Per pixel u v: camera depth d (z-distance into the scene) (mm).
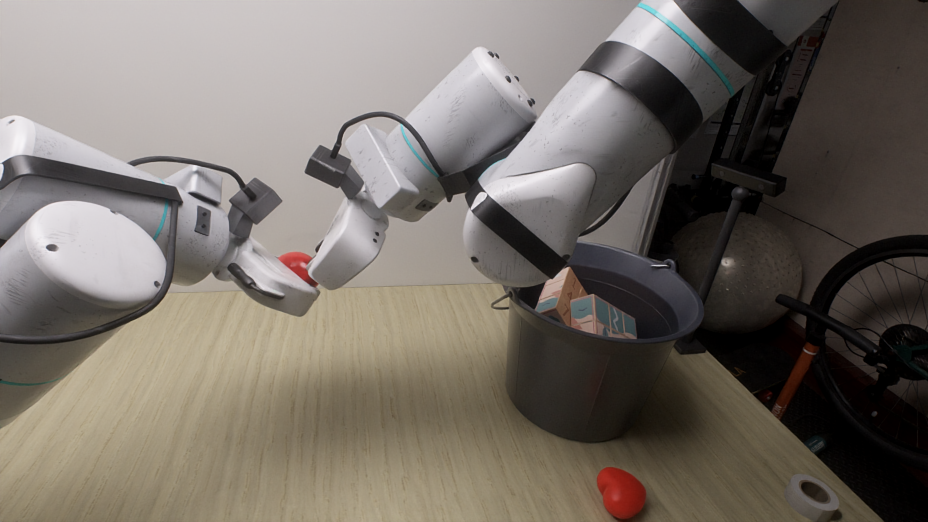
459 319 1027
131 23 797
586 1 918
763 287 1878
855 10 1862
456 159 499
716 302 1953
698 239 2020
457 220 1081
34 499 596
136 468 646
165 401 756
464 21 893
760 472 723
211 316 966
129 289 356
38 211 340
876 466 1665
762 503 675
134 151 888
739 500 676
